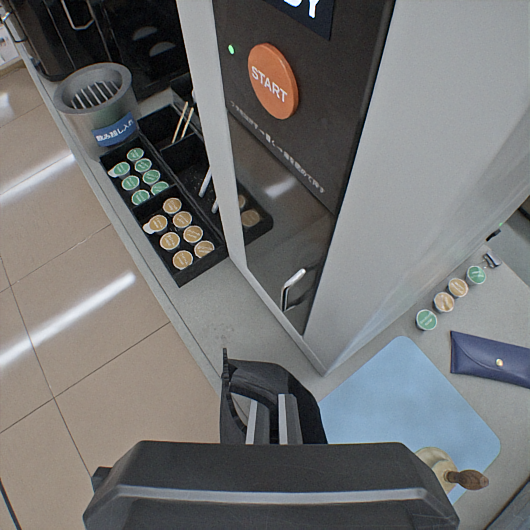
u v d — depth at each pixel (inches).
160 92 36.85
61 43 34.79
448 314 25.06
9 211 69.67
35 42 33.59
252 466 4.22
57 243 65.68
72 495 46.44
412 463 4.17
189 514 3.59
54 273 62.80
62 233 66.67
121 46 30.23
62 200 70.32
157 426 50.96
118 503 3.82
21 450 49.15
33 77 39.77
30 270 63.22
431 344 24.13
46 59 35.57
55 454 49.03
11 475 47.40
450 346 24.01
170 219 29.08
